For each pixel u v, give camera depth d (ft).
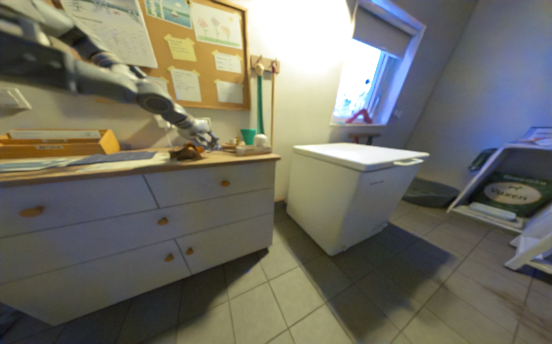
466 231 3.576
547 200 3.616
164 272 2.000
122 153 1.828
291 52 2.559
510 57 3.717
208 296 2.132
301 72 2.797
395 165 2.078
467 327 1.843
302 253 2.881
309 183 2.861
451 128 4.822
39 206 1.140
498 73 3.903
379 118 4.851
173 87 2.074
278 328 1.806
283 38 2.409
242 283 2.315
